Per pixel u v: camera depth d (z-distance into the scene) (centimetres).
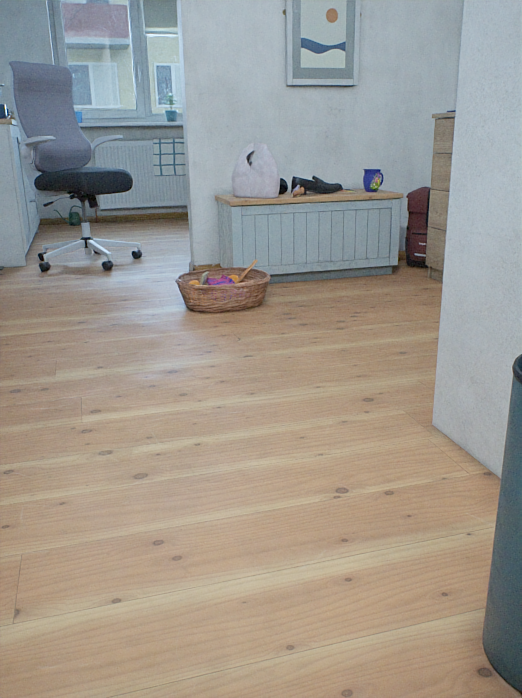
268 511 133.5
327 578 113.0
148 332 258.5
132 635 100.8
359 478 145.7
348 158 368.4
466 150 144.0
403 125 371.5
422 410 180.8
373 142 369.6
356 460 153.7
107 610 106.3
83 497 140.0
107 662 95.7
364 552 119.8
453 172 149.9
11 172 381.5
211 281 305.7
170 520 131.0
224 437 166.8
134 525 129.5
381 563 116.7
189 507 135.5
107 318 279.8
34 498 140.0
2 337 255.5
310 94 351.3
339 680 91.8
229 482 145.0
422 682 91.2
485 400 146.9
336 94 355.2
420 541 122.7
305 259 338.7
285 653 96.8
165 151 595.4
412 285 330.1
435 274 342.2
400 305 292.0
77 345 243.8
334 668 93.9
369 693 89.6
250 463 153.3
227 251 339.3
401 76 362.3
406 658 95.4
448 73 369.4
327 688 90.5
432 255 337.1
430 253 338.9
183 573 115.0
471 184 143.5
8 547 123.3
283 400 189.4
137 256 415.7
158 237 506.3
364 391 195.0
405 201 386.5
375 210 341.2
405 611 104.8
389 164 376.4
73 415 181.8
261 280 288.2
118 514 133.4
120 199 598.7
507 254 133.8
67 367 220.4
